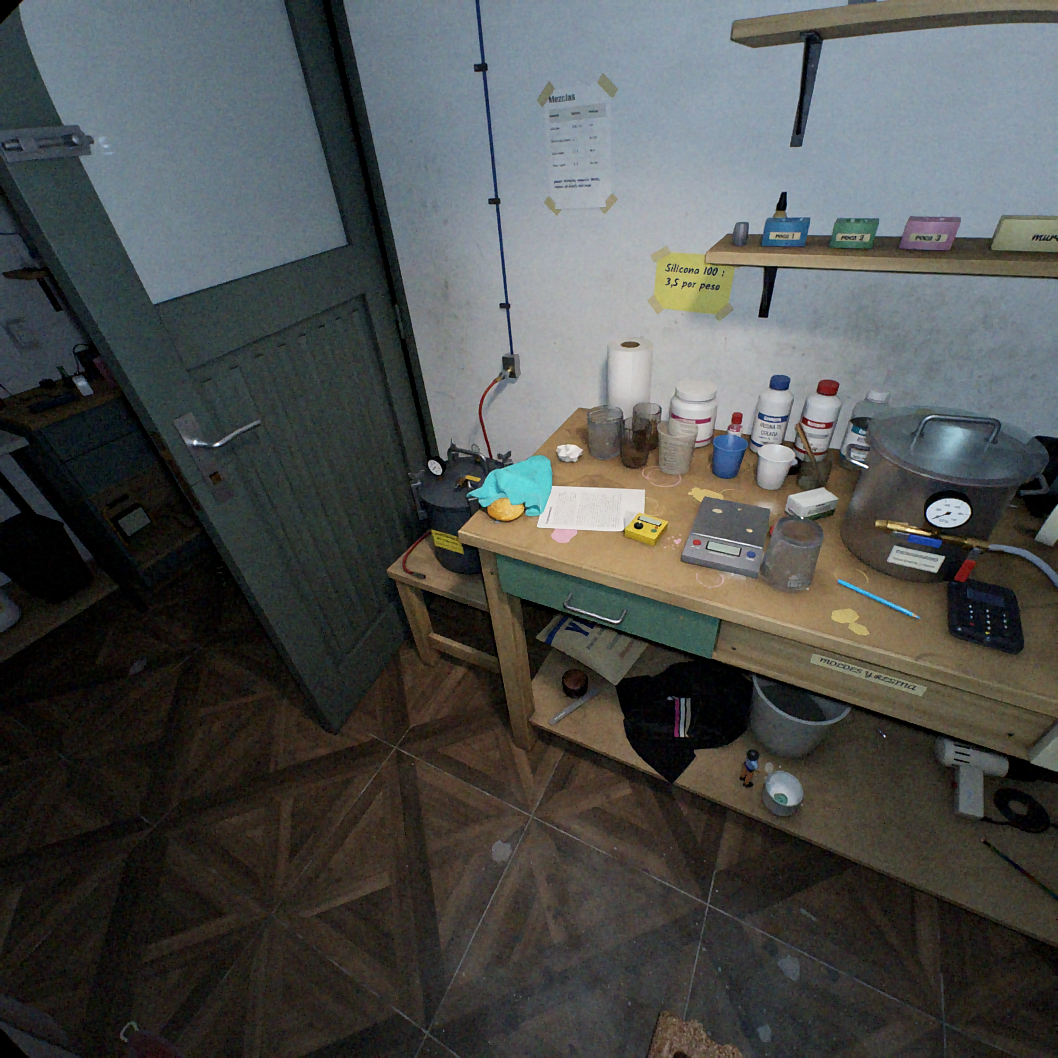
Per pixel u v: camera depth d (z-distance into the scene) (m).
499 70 1.066
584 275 1.234
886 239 0.920
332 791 1.493
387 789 1.490
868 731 1.382
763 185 0.983
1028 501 0.975
